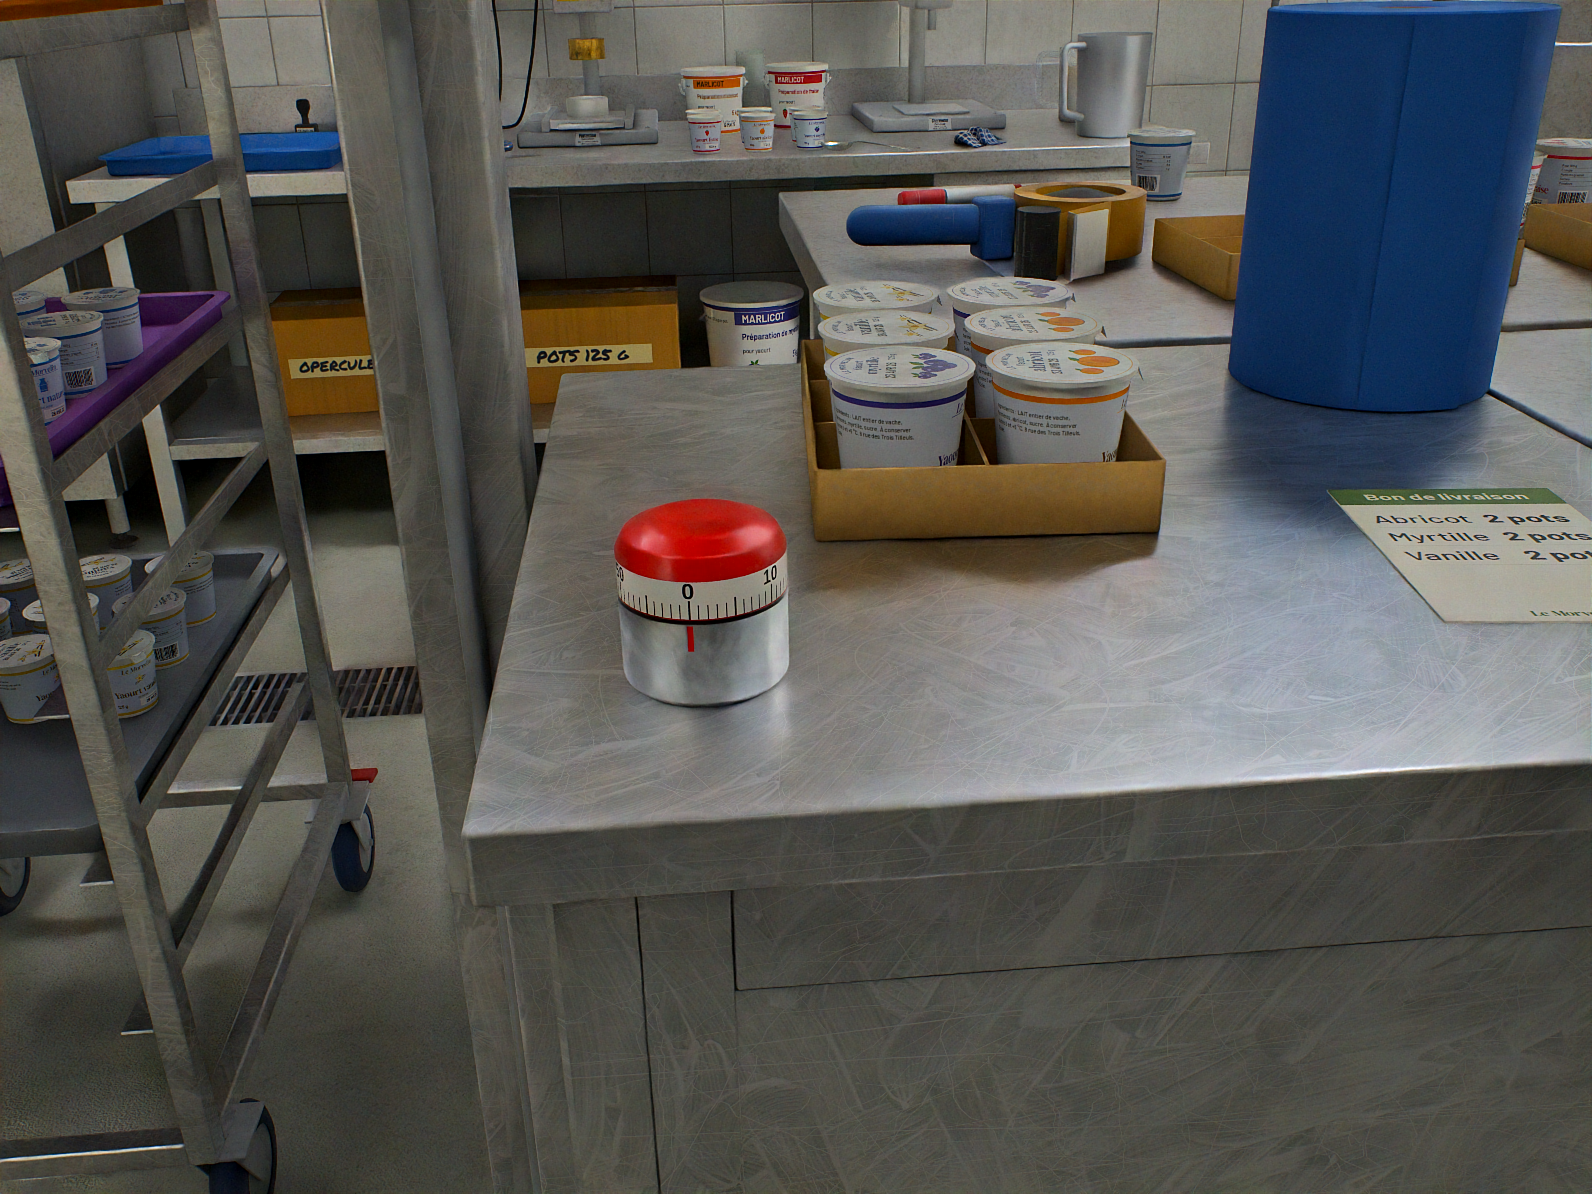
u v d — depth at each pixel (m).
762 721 0.493
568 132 2.797
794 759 0.470
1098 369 0.636
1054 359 0.653
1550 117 2.756
